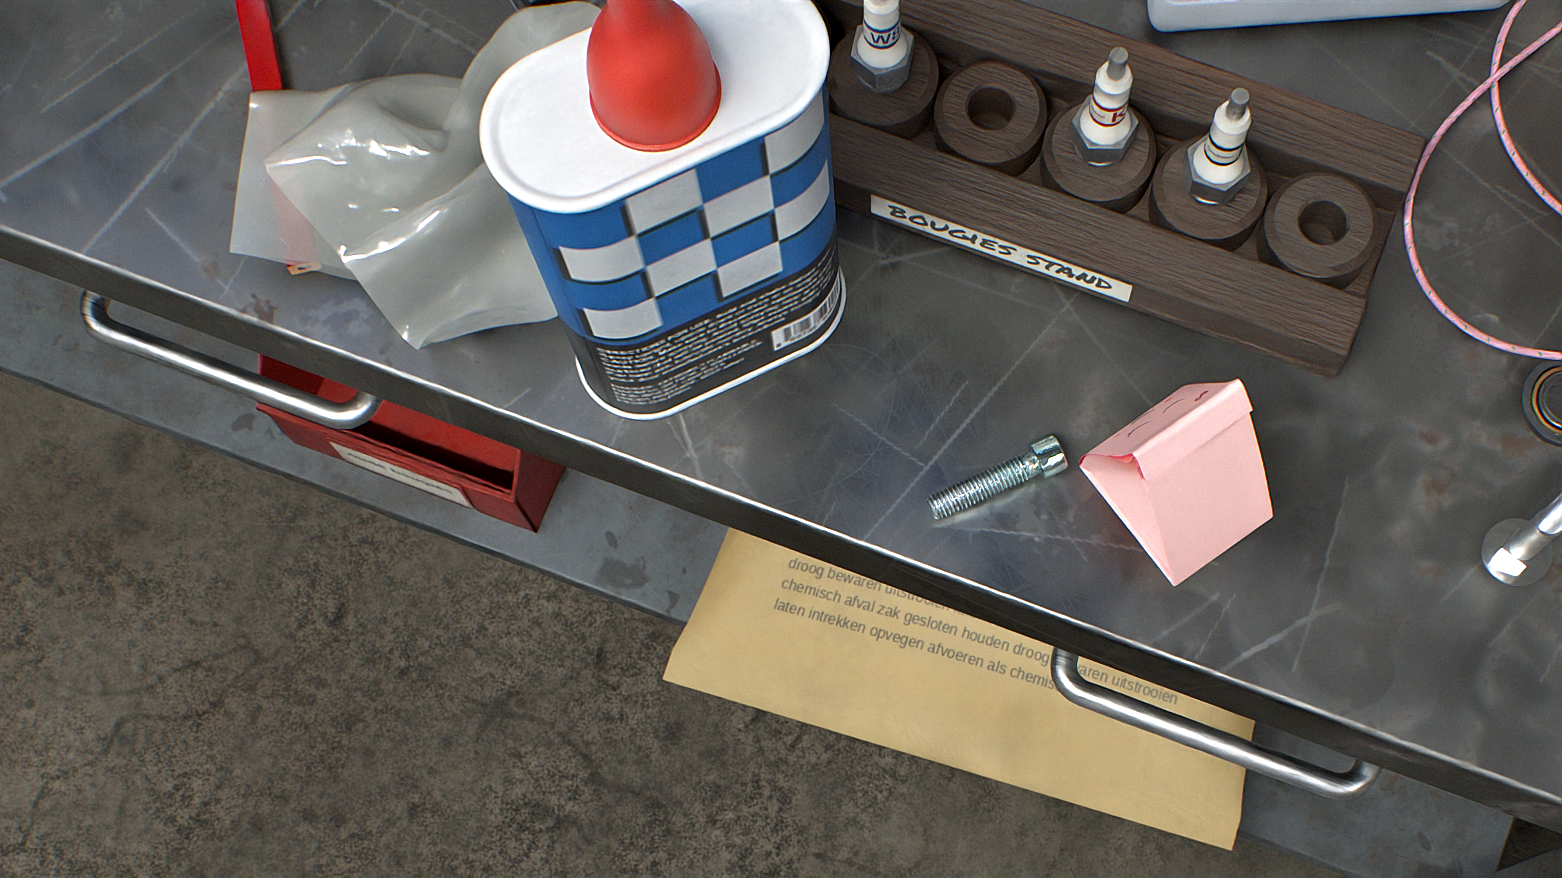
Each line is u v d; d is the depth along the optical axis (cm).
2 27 73.2
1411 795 134.5
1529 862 108.5
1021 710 127.0
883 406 69.4
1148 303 68.8
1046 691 126.4
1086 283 69.1
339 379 73.5
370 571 162.6
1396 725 66.7
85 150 72.1
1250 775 135.1
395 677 160.8
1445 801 134.4
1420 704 66.9
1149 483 63.7
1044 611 67.9
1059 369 69.5
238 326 71.7
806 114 54.7
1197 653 67.4
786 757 158.7
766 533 71.4
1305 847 134.0
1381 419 68.9
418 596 162.1
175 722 160.5
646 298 60.3
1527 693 66.8
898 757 158.5
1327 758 135.2
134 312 143.8
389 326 70.5
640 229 56.0
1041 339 69.8
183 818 158.9
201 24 73.0
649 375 65.9
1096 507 68.5
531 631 161.3
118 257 71.2
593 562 139.2
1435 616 67.4
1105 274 67.9
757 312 65.0
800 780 158.3
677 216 56.3
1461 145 70.8
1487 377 69.1
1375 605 67.6
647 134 53.0
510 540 139.6
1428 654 67.2
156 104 72.4
